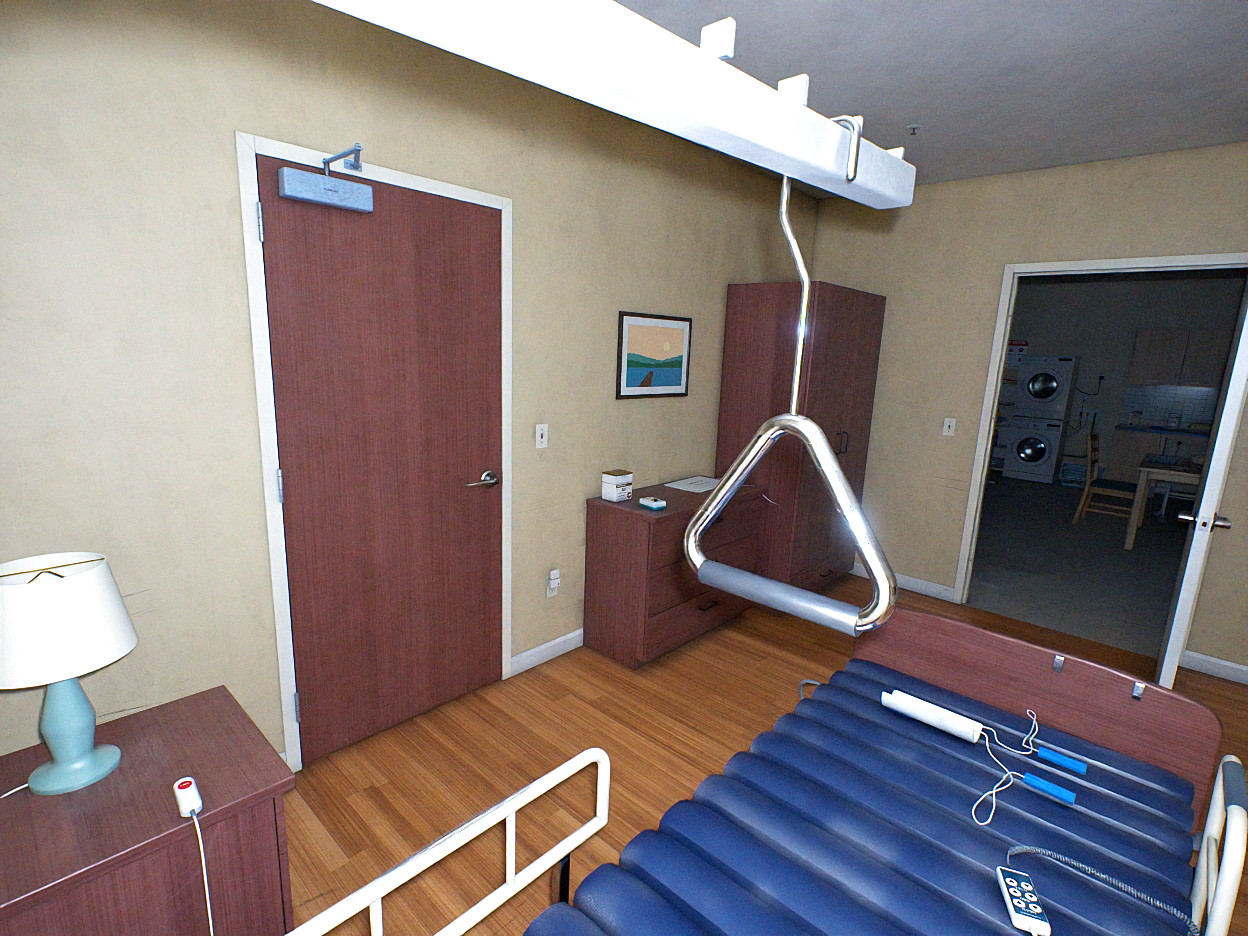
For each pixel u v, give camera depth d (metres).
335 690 2.357
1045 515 6.664
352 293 2.159
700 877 1.186
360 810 2.122
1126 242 3.348
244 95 1.844
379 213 2.182
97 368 1.702
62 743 1.270
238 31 1.808
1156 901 1.163
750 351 3.742
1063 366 8.128
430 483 2.509
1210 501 2.446
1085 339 8.432
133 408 1.774
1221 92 2.486
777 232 4.126
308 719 2.298
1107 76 2.390
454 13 0.261
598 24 0.313
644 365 3.346
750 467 0.596
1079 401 8.561
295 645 2.217
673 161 3.266
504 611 2.909
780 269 4.231
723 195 3.629
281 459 2.079
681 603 3.200
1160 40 2.112
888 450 4.342
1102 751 1.627
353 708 2.425
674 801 2.226
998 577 4.684
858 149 0.502
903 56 2.300
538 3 0.287
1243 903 1.900
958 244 3.892
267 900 1.343
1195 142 3.043
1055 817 1.387
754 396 3.761
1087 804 1.437
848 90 2.614
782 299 3.559
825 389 3.681
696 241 3.517
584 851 1.989
